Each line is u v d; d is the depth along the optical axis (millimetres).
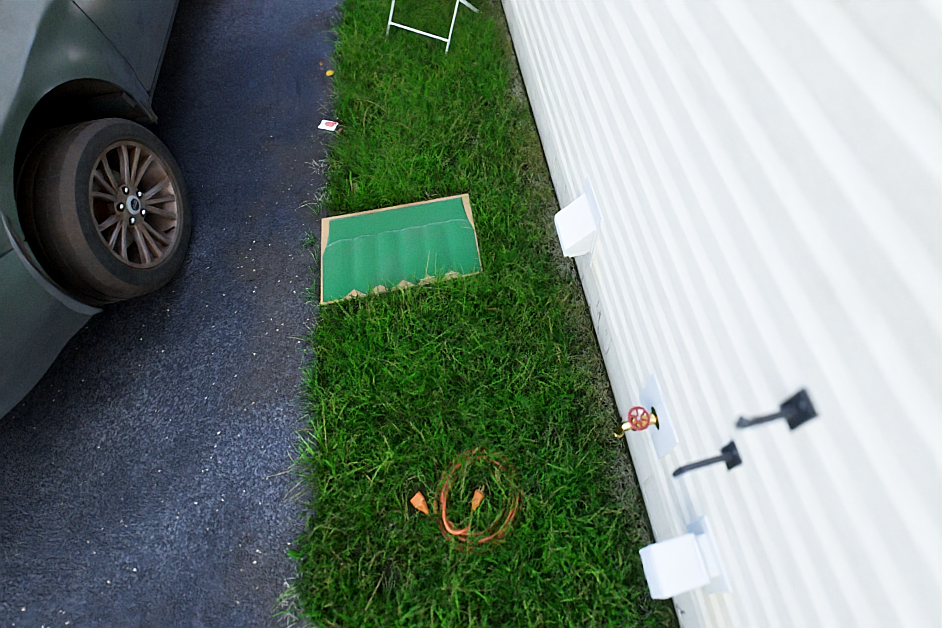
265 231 2268
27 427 1781
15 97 1533
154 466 1725
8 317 1461
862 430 682
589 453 1799
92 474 1708
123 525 1633
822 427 770
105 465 1723
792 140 732
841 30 625
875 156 593
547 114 2412
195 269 2144
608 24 1419
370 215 2342
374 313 2039
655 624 1515
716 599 1265
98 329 1980
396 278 2161
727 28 853
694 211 1066
